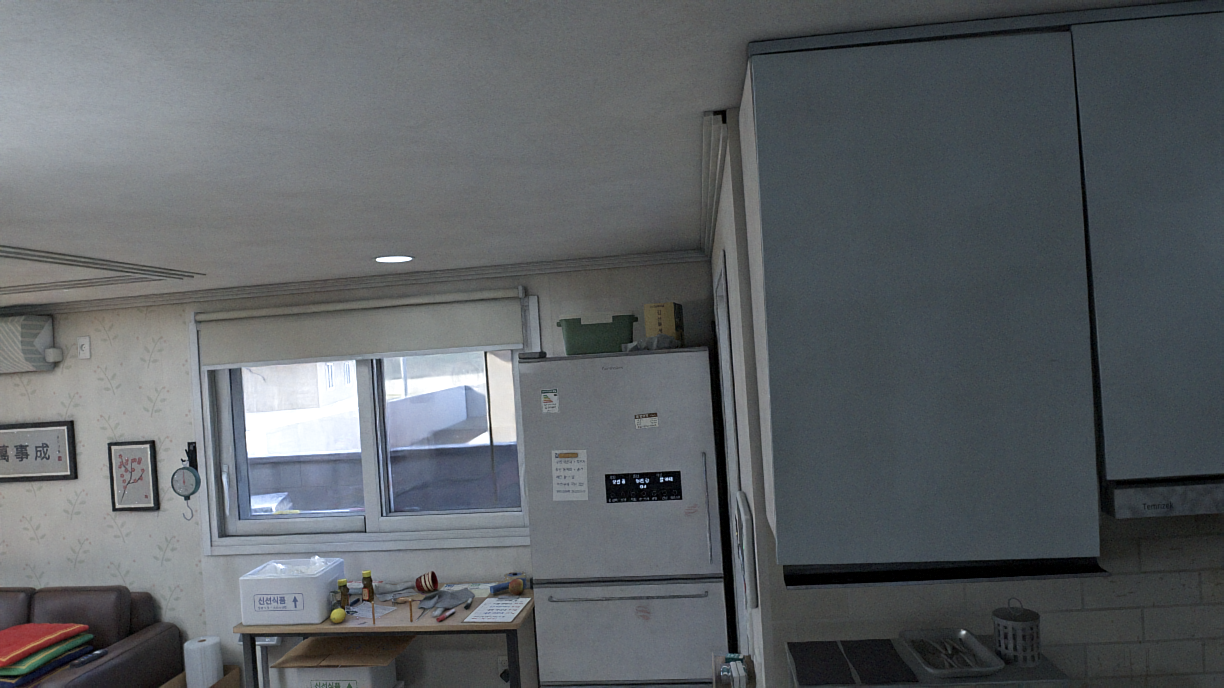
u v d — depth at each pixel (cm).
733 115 148.4
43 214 195.7
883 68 112.7
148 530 402.1
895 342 112.4
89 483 406.3
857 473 112.9
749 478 157.0
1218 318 107.2
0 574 412.5
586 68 122.3
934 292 111.8
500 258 351.4
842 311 113.3
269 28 99.5
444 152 166.0
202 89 118.9
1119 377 108.8
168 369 401.1
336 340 387.2
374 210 222.9
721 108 148.0
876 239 112.8
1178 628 138.7
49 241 232.6
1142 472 108.3
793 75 114.2
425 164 175.0
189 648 375.0
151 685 369.9
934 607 143.8
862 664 131.8
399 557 386.2
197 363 398.0
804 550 113.7
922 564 115.8
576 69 122.4
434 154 167.1
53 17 91.2
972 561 115.0
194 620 399.0
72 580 407.3
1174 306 107.9
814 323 113.7
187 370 399.8
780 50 114.8
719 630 297.7
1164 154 108.2
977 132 111.2
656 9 102.3
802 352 113.9
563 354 377.1
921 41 119.4
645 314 330.3
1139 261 108.5
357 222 239.5
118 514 404.2
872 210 112.8
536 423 306.2
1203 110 107.5
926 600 144.0
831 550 113.3
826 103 113.6
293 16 96.6
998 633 132.3
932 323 111.8
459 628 318.8
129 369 403.7
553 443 305.4
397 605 349.4
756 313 137.7
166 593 400.8
